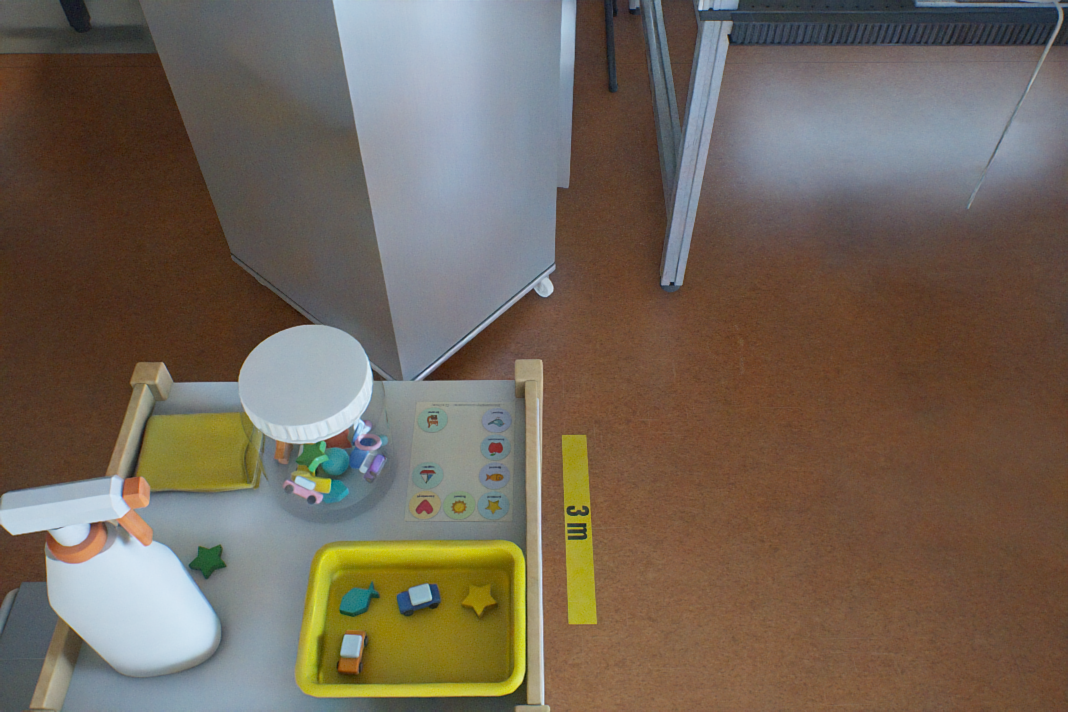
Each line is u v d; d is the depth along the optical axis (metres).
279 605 0.782
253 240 1.902
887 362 1.963
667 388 1.920
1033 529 1.714
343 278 1.694
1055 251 2.173
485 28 1.422
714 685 1.532
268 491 0.852
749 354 1.977
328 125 1.373
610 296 2.084
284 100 1.422
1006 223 2.234
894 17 1.519
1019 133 2.453
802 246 2.184
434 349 1.831
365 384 0.745
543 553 1.683
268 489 0.853
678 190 1.851
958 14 1.524
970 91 2.571
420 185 1.508
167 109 2.520
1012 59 2.668
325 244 1.655
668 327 2.025
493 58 1.478
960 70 2.634
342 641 0.742
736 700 1.517
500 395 0.921
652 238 2.202
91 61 2.664
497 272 1.860
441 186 1.555
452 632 0.764
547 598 1.629
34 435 1.847
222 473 0.851
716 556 1.679
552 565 1.668
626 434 1.848
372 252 1.539
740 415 1.877
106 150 2.410
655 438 1.842
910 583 1.646
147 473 0.849
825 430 1.854
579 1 2.866
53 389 1.919
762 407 1.889
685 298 2.080
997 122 2.483
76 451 1.823
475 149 1.573
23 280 2.116
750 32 1.529
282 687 0.739
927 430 1.853
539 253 1.956
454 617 0.772
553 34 1.569
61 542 0.593
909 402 1.897
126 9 2.834
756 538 1.702
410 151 1.442
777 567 1.666
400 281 1.612
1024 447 1.828
